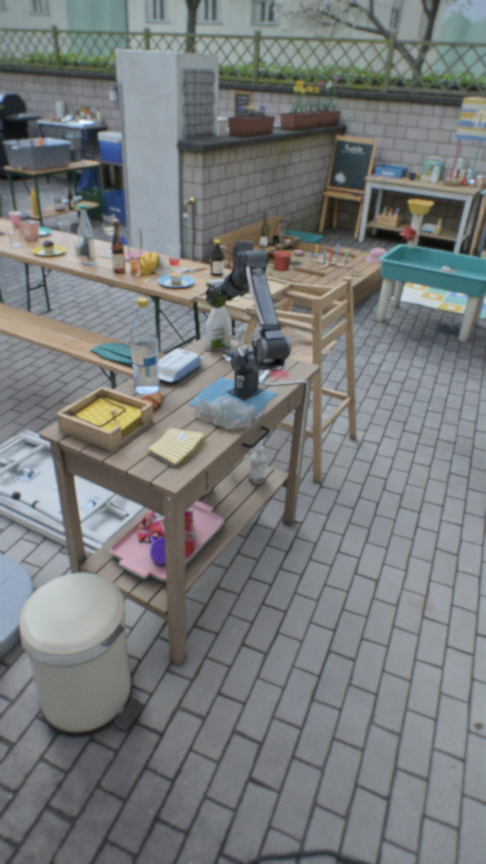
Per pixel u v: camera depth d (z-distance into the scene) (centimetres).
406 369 388.5
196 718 175.0
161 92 454.5
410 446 308.2
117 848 145.2
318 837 149.4
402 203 679.3
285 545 240.0
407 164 657.8
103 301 470.2
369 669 192.1
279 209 600.9
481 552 242.0
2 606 198.1
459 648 200.8
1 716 173.0
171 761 163.9
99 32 792.6
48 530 235.0
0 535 237.3
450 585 225.5
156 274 295.1
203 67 466.3
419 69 950.6
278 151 562.2
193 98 467.4
